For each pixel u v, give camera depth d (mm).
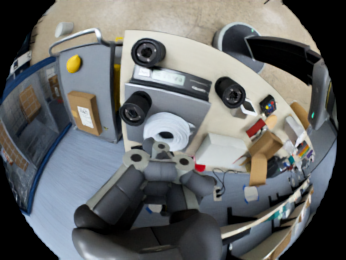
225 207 535
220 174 746
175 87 311
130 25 711
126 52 263
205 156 478
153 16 646
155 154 141
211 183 72
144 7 554
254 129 381
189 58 269
